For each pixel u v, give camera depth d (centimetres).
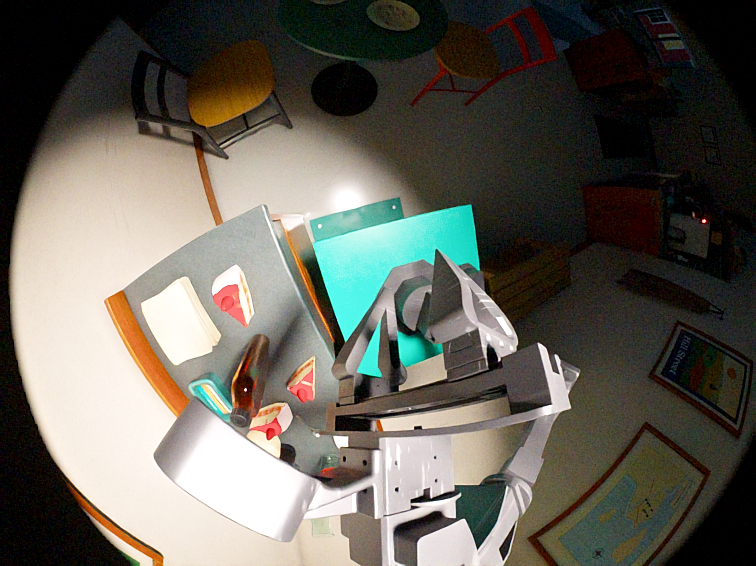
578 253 185.3
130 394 24.8
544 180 165.2
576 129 163.2
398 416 13.9
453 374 9.0
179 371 40.2
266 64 59.0
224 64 51.9
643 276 110.8
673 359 54.5
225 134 95.3
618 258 150.4
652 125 199.9
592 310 114.4
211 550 15.3
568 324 113.9
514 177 155.9
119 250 32.6
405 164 132.1
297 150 112.3
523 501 10.6
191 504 22.5
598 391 69.7
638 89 100.8
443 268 12.9
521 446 16.6
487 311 12.2
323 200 124.8
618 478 34.0
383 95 115.6
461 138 136.7
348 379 14.5
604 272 142.4
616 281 121.1
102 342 21.3
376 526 5.9
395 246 59.0
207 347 38.3
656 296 89.4
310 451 57.7
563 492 42.3
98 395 14.9
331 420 14.3
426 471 8.3
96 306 21.7
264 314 44.3
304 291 62.0
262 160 107.7
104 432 11.9
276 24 76.8
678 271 96.2
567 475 47.1
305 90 101.9
